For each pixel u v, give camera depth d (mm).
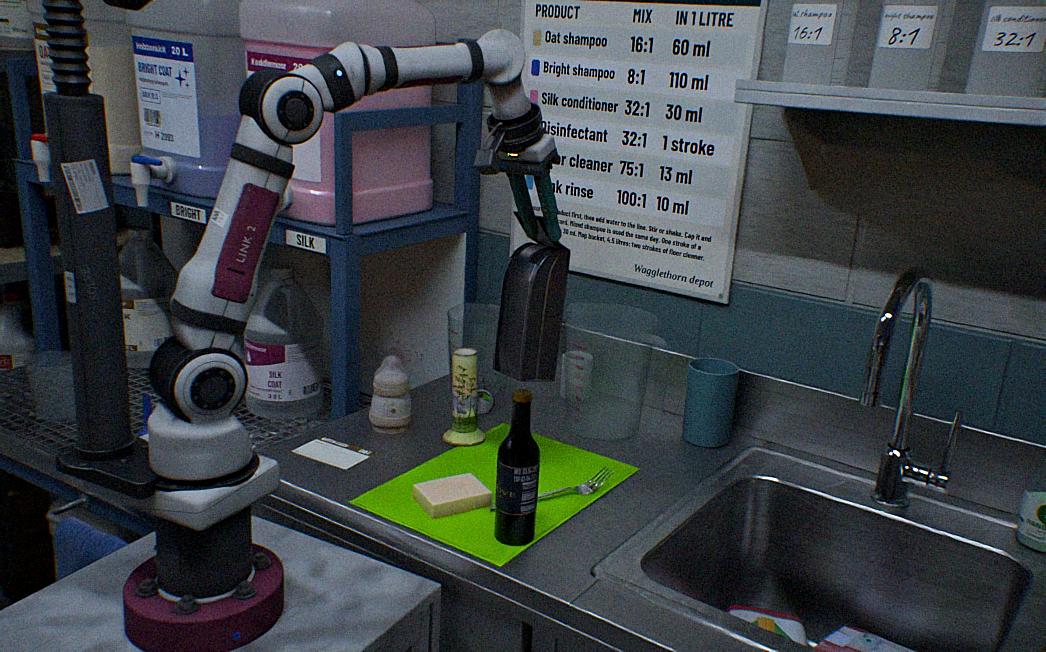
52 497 2305
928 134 1417
